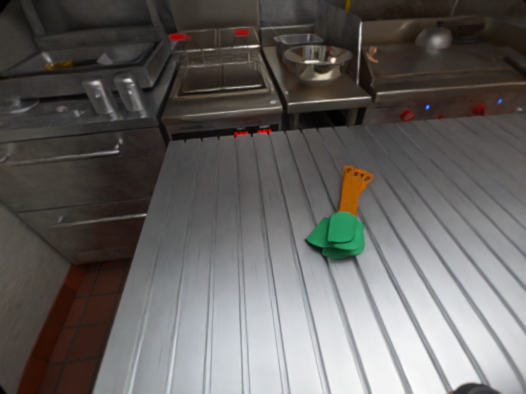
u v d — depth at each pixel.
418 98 0.923
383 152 0.691
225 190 0.599
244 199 0.575
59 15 1.222
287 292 0.416
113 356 0.356
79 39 1.152
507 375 0.324
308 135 0.766
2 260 0.953
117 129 0.811
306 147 0.721
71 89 0.913
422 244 0.474
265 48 1.332
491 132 0.757
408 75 0.994
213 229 0.531
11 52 1.077
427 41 1.234
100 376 0.339
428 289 0.422
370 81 0.920
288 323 0.381
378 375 0.331
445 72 1.005
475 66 1.031
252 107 0.824
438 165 0.645
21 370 0.965
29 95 0.906
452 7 1.432
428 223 0.510
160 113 0.852
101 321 1.219
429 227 0.502
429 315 0.383
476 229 0.495
